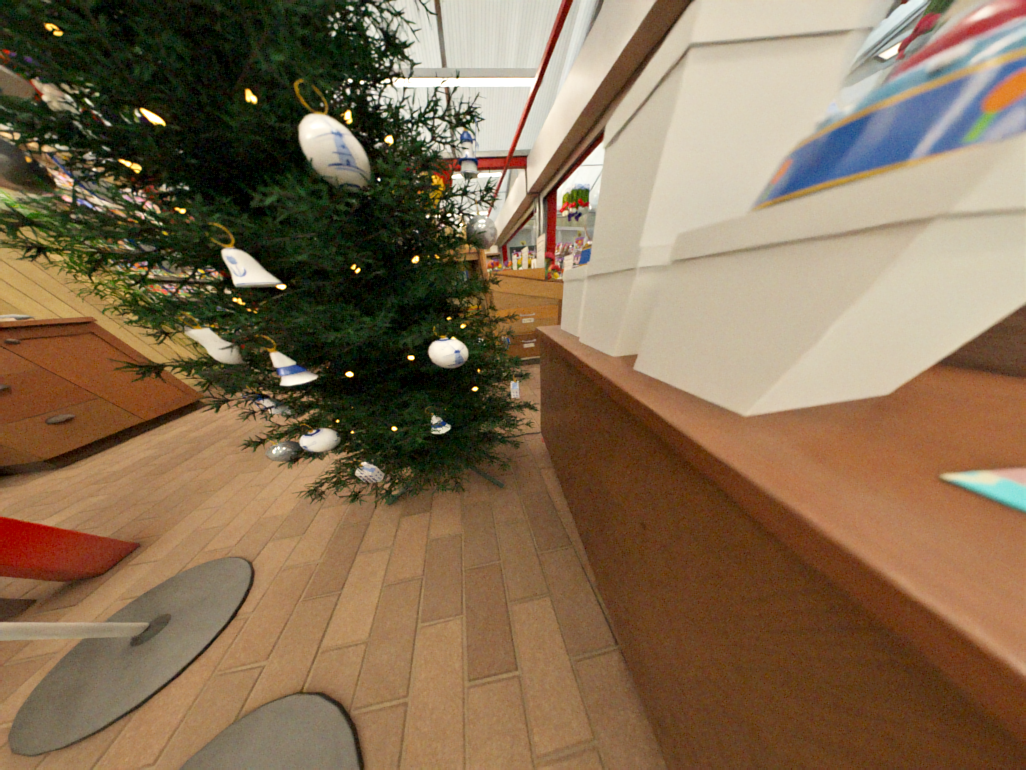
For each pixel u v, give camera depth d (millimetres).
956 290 104
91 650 474
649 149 187
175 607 529
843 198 96
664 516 194
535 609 483
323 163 212
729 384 160
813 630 101
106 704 405
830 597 93
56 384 1171
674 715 230
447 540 637
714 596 154
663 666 236
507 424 504
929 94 83
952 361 194
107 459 1193
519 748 338
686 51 145
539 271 1498
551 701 374
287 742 353
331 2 207
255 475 969
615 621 366
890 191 86
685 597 184
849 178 100
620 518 284
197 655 458
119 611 538
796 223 110
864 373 140
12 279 1388
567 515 676
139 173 238
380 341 310
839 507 92
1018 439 116
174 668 440
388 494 426
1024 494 88
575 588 510
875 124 92
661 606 222
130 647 470
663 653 232
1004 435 119
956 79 79
